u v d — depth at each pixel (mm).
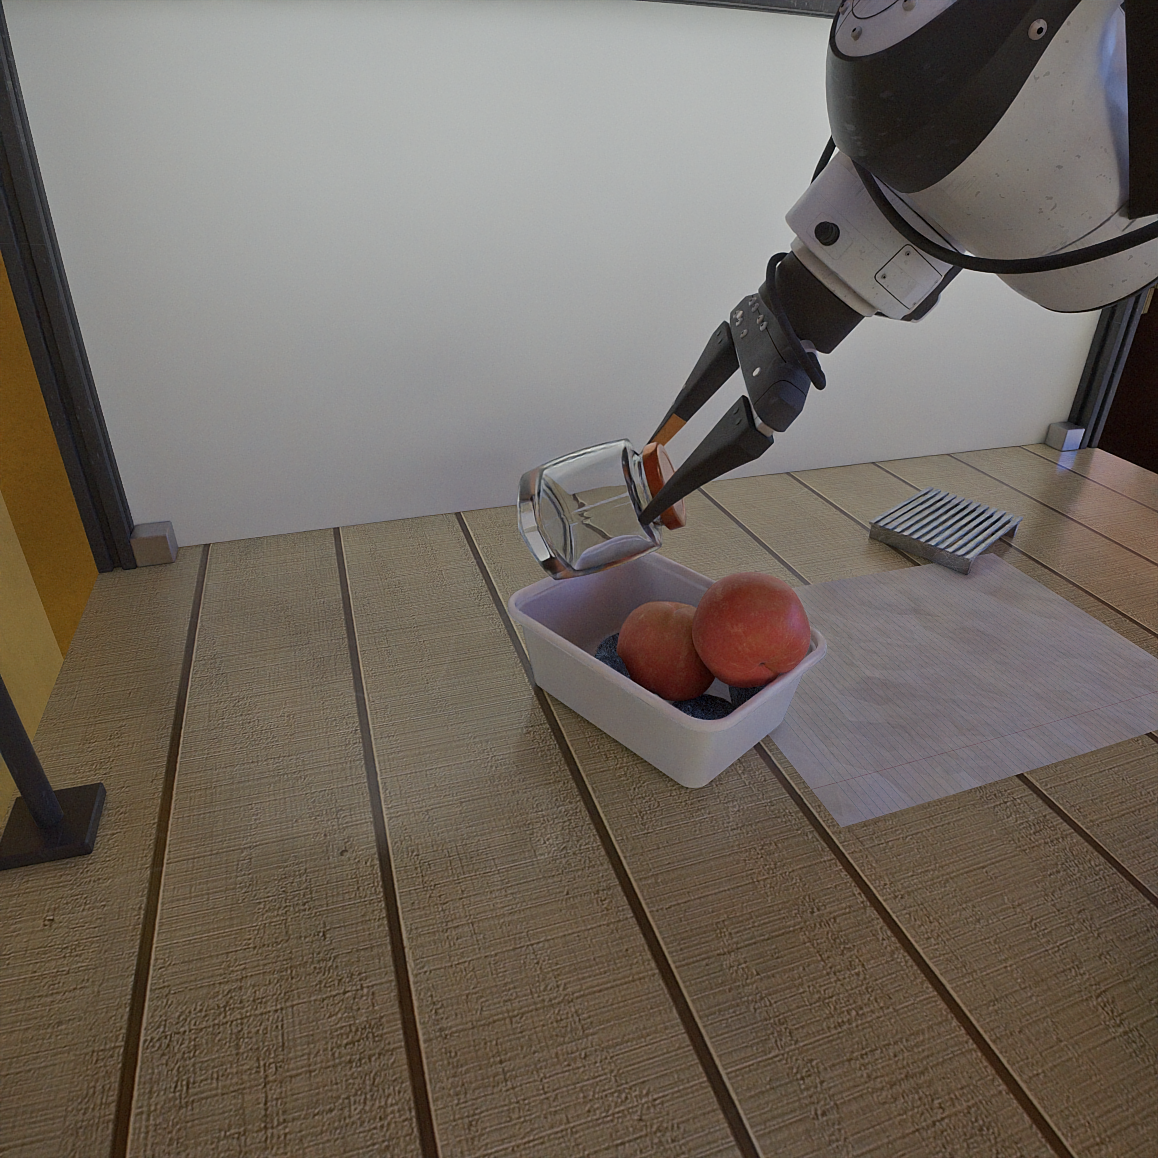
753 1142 361
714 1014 418
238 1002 417
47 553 1083
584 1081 386
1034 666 701
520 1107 374
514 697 655
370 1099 375
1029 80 242
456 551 877
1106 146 262
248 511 880
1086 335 1150
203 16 648
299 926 460
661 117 812
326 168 739
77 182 678
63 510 1061
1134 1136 356
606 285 884
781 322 400
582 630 704
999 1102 374
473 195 793
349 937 455
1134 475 1121
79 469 762
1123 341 1133
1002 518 931
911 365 1073
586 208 835
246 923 461
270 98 695
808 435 1076
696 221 880
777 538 918
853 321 428
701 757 538
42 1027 397
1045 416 1204
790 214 415
